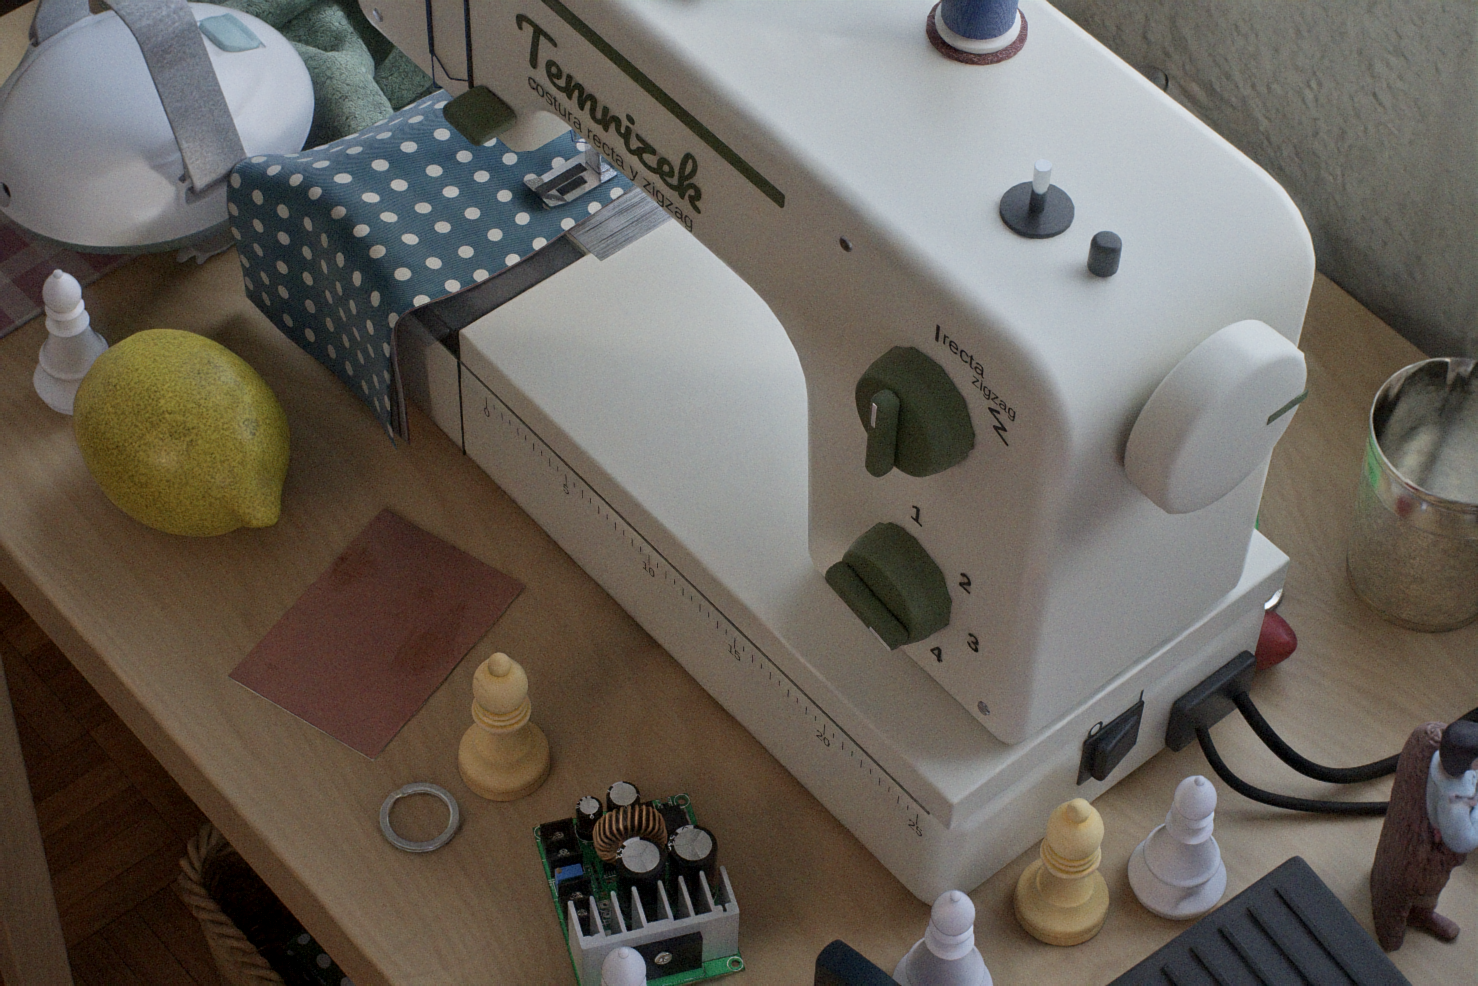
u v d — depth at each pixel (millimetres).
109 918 2057
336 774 1244
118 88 1336
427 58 1230
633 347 1265
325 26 1449
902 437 1054
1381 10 1351
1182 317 1032
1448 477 1317
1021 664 1109
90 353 1336
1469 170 1358
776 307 1113
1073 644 1121
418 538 1313
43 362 1340
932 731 1157
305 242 1326
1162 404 1019
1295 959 1138
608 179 1317
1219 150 1062
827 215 1054
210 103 1321
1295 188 1456
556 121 1206
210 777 1243
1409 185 1394
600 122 1145
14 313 1382
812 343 1106
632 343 1266
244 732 1255
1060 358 1010
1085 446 1026
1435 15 1326
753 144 1069
